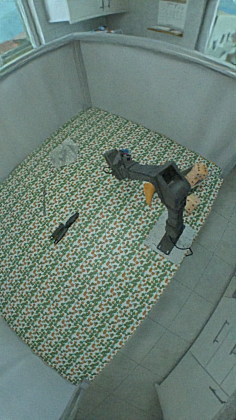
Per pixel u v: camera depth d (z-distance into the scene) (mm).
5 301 726
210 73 576
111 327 690
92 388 1111
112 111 1197
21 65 640
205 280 1498
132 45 653
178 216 597
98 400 1054
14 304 723
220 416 407
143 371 1183
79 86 1071
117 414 983
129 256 818
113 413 988
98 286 766
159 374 1162
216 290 1452
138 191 950
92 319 705
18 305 722
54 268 800
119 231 867
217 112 729
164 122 1019
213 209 1775
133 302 734
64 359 622
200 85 659
